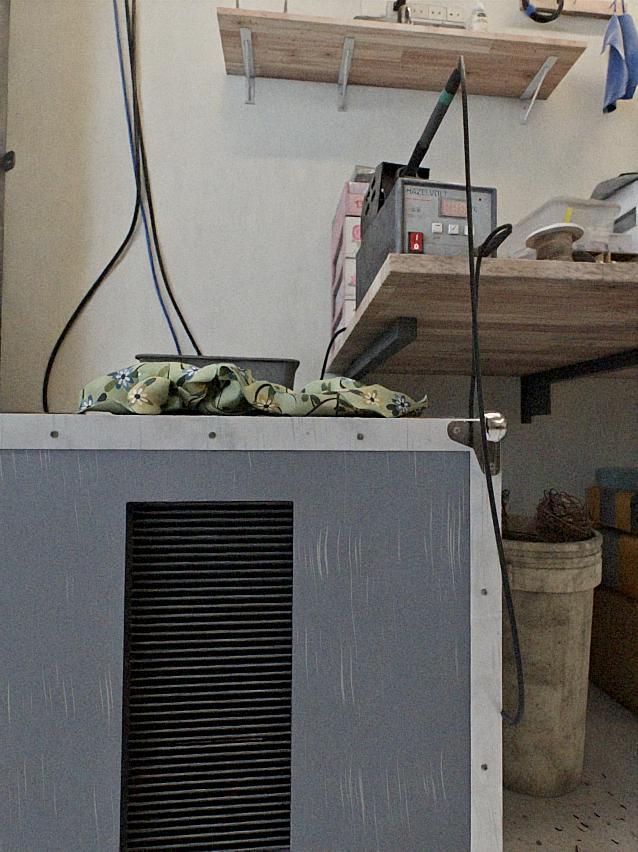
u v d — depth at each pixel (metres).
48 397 1.085
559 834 0.607
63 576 0.363
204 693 0.386
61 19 1.112
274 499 0.380
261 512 0.396
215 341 1.126
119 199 1.113
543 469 1.197
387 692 0.384
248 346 1.133
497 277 0.451
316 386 0.618
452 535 0.393
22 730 0.357
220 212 1.136
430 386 1.174
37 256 1.092
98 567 0.365
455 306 0.553
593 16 1.239
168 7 1.137
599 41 1.245
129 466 0.370
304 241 1.154
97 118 1.114
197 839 0.458
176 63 1.135
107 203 1.111
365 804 0.380
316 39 1.041
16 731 0.356
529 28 1.227
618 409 1.221
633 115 1.249
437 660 0.389
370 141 1.177
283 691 0.395
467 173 0.407
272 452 0.381
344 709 0.381
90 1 1.120
